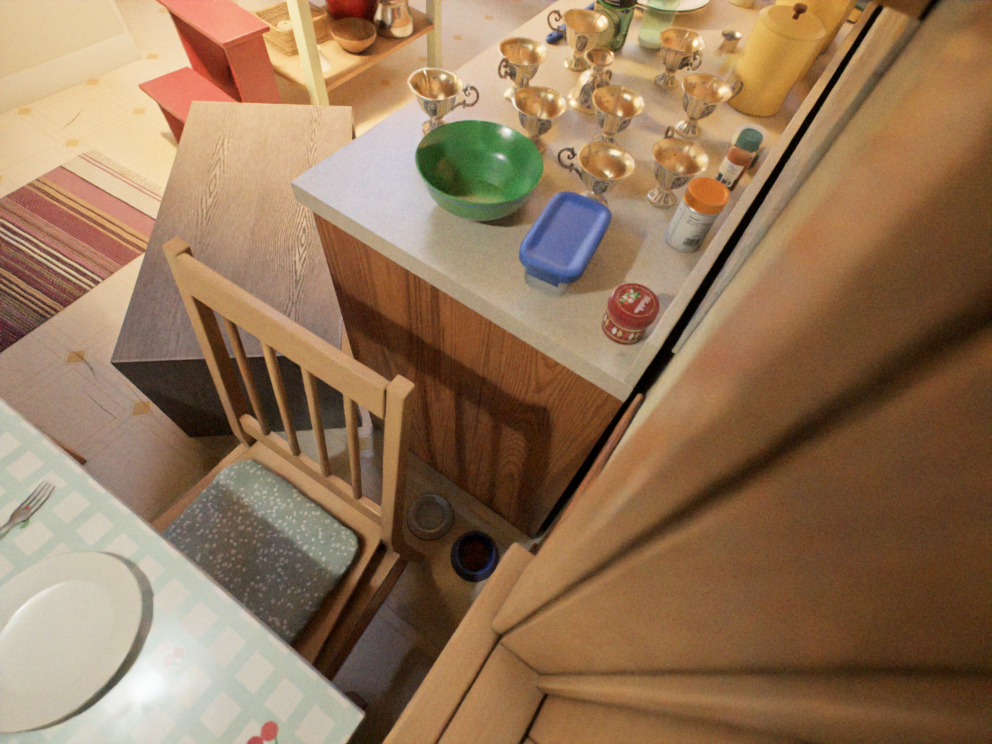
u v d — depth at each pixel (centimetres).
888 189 6.4
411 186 85.6
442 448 136.6
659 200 88.4
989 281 5.5
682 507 12.7
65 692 59.3
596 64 94.2
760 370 8.2
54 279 176.6
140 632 63.5
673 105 105.6
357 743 119.9
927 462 6.8
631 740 25.3
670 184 84.0
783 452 9.3
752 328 9.6
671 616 16.8
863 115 29.8
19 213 189.8
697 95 98.6
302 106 170.1
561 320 74.1
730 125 103.9
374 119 240.2
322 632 91.4
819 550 9.6
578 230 74.9
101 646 62.1
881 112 23.8
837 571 9.7
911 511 7.6
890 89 25.7
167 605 65.3
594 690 30.3
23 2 203.7
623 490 14.2
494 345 83.1
